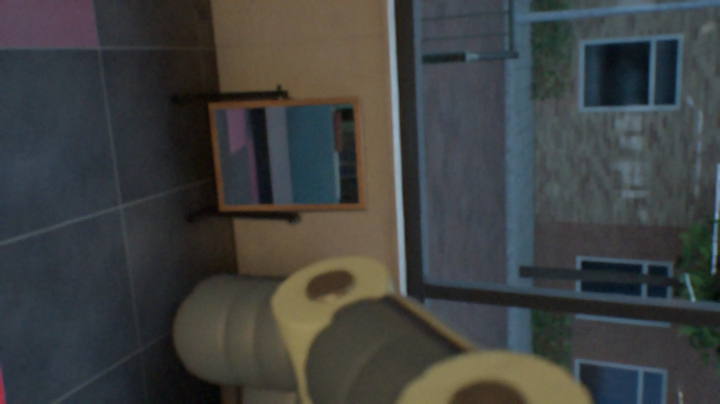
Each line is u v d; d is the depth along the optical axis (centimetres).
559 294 214.2
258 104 218.0
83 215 185.6
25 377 168.7
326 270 6.2
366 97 221.5
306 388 5.4
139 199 206.8
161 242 217.2
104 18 190.9
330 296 5.6
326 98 212.6
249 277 6.6
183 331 6.3
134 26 202.6
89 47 186.1
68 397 182.2
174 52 220.8
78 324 184.9
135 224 205.4
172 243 222.5
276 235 249.8
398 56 216.9
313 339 5.4
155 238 214.3
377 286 5.6
